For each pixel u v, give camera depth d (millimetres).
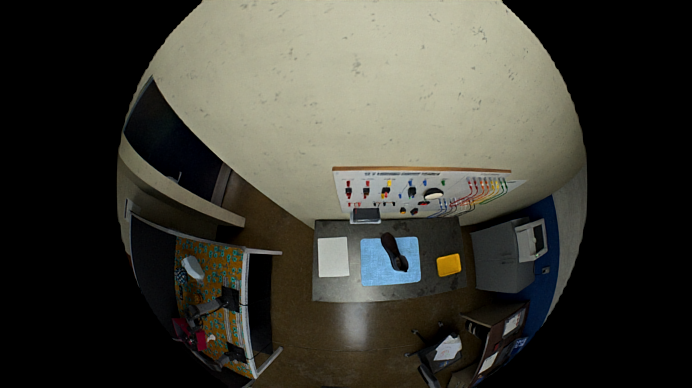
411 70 227
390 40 183
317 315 1584
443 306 1586
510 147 389
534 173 543
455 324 1454
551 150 351
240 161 473
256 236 1965
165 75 138
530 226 982
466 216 1390
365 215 892
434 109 302
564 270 441
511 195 854
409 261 1108
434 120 330
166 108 954
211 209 1416
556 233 786
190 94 215
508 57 151
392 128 361
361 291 1026
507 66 169
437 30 156
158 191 750
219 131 336
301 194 756
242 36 152
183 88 194
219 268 1025
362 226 1222
